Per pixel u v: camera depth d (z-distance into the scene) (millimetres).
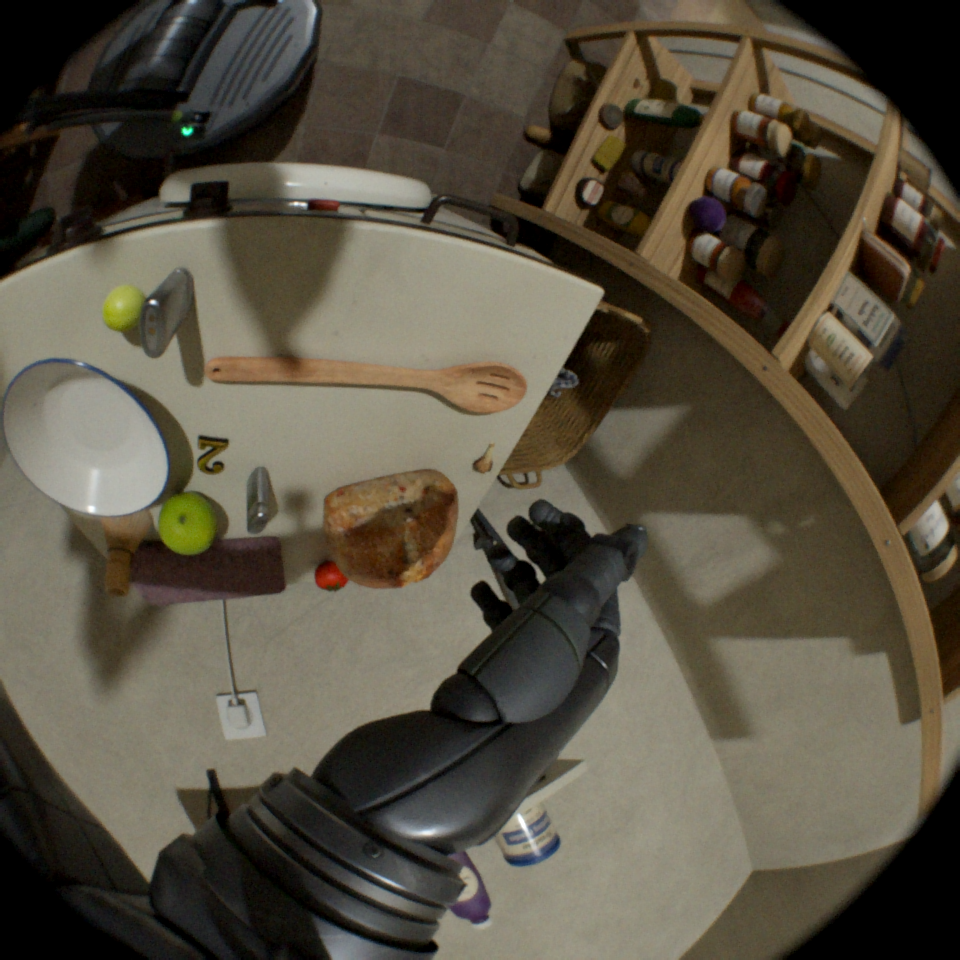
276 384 241
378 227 176
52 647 268
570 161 536
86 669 300
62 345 109
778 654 486
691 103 352
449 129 592
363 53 321
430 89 468
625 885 302
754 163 243
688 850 355
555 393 885
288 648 533
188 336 173
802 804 240
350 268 192
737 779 477
